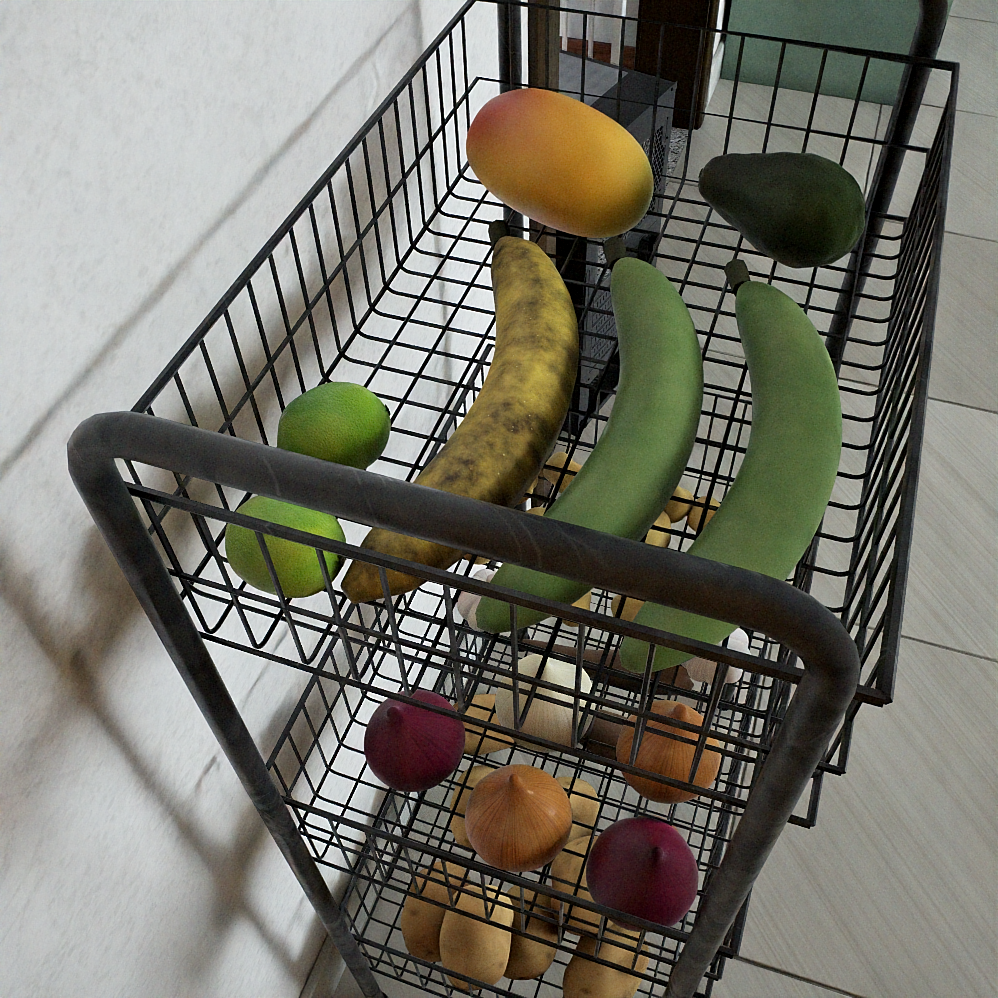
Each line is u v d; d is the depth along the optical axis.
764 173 0.582
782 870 1.075
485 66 0.798
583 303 1.304
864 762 1.152
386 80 0.634
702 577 0.275
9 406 0.387
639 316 0.529
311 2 0.524
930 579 1.311
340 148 0.598
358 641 0.456
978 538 1.352
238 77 0.478
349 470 0.304
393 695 0.435
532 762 1.164
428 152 0.730
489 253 0.633
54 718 0.465
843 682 0.282
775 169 0.580
